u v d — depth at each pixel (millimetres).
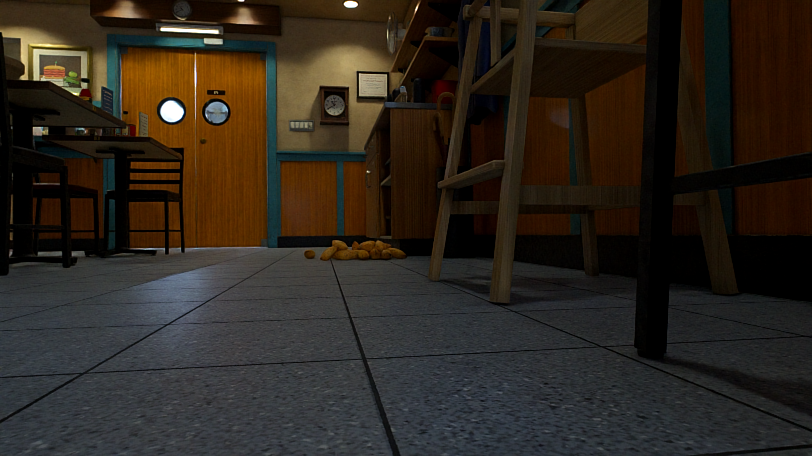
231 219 5214
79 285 1370
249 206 5244
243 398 403
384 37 5444
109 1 4770
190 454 301
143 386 439
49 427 346
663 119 500
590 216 1448
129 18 4812
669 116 500
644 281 518
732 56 1082
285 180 5244
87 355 556
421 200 2988
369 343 601
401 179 2971
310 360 523
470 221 2676
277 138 5248
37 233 3515
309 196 5282
